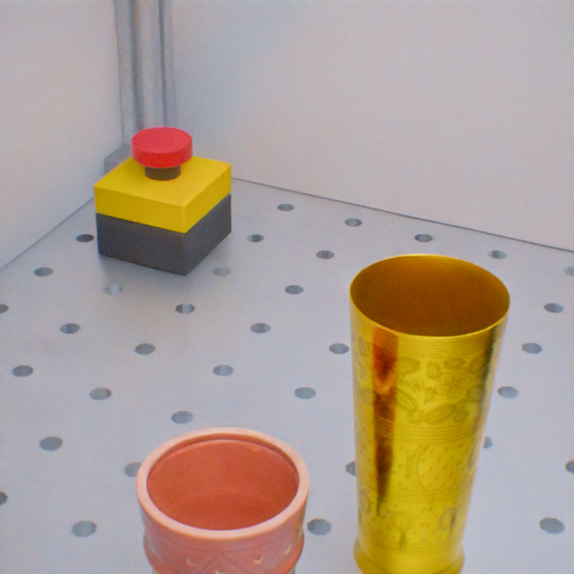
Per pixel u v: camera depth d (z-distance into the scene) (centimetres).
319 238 92.1
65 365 78.4
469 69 87.7
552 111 86.7
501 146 89.4
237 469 60.0
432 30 87.5
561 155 87.9
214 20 94.0
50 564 64.0
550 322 83.2
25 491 68.6
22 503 67.8
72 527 66.3
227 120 97.6
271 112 95.7
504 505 68.2
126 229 87.4
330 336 81.5
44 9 85.5
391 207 95.2
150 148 85.7
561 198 89.3
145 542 57.3
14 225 88.0
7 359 78.8
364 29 89.5
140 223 86.9
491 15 85.3
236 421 73.9
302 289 86.5
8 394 75.8
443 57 88.0
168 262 87.3
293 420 74.1
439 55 88.1
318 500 68.3
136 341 80.7
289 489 58.3
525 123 87.8
